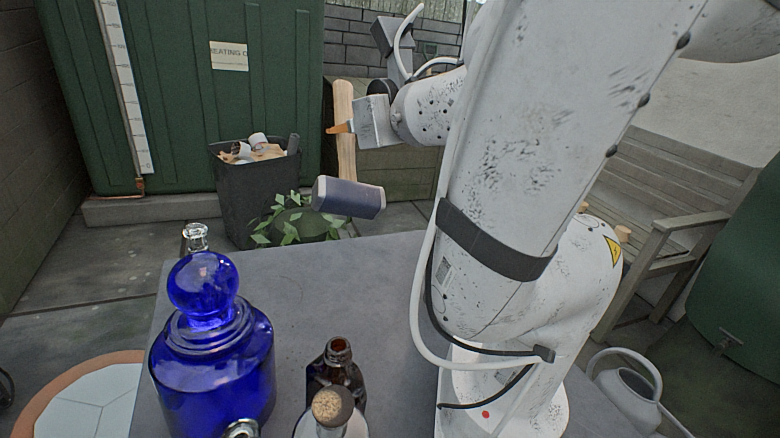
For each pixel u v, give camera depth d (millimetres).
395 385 448
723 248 1188
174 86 1702
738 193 1453
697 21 120
